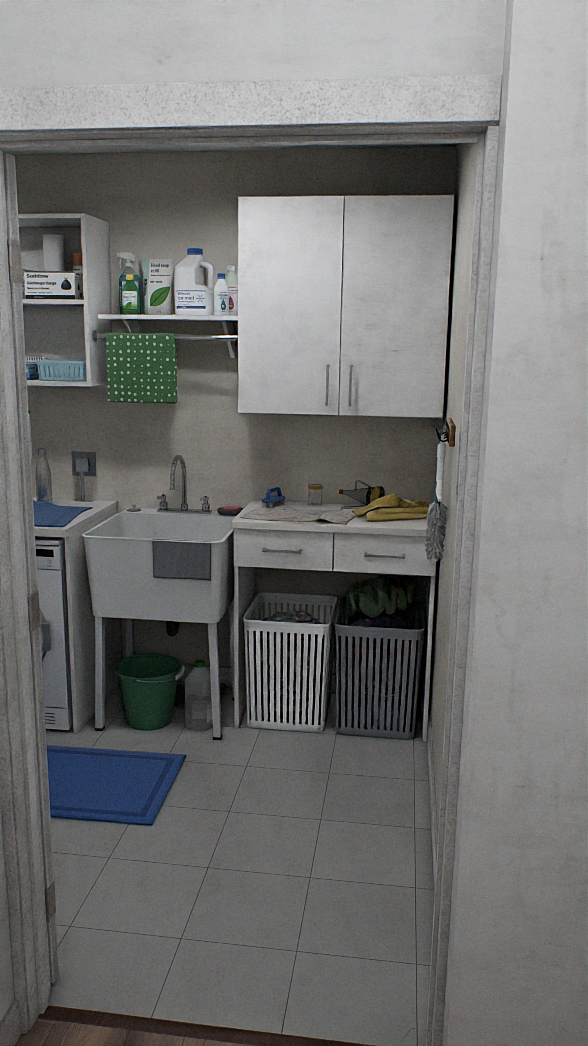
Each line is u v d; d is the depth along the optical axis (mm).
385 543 3368
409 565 3374
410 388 3323
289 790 3158
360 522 3432
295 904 2523
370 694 3540
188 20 1514
